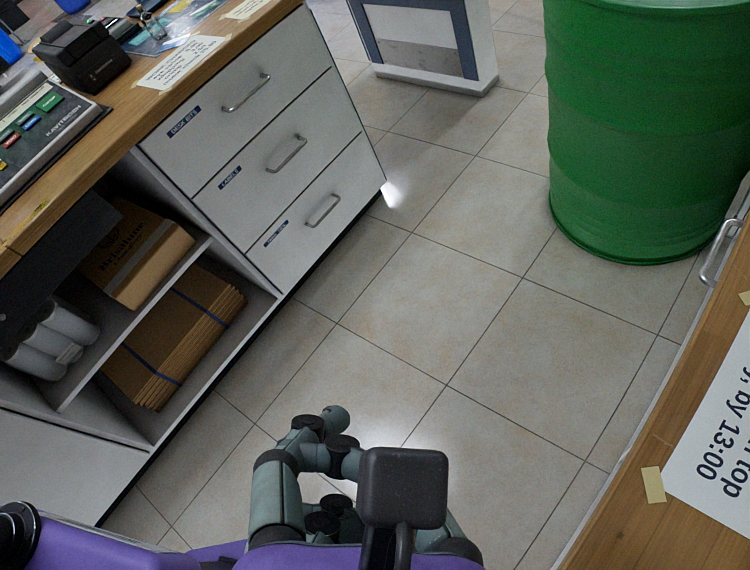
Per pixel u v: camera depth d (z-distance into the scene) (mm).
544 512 1178
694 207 1197
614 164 1139
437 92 2163
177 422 1501
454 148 1940
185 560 463
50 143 975
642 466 409
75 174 927
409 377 1482
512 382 1384
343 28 2740
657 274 1424
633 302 1402
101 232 1021
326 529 201
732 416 406
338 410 245
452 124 2019
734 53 785
